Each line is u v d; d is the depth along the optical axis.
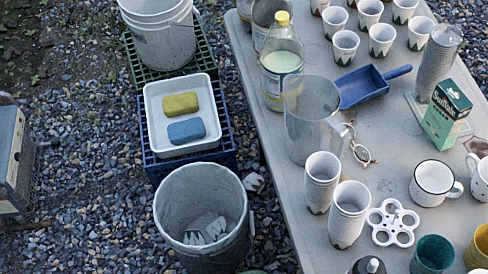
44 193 2.191
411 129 1.371
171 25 1.916
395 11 1.532
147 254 2.023
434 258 1.158
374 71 1.427
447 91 1.210
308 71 1.498
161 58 2.063
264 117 1.423
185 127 1.920
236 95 2.397
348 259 1.195
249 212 1.886
